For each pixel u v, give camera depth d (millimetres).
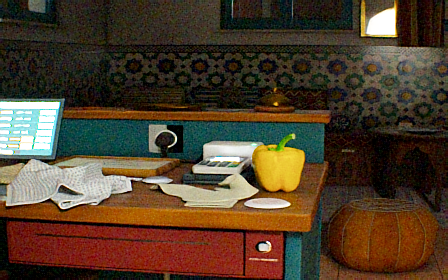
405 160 4985
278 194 1236
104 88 5880
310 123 1613
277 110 1641
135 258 1153
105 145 1696
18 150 1556
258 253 1122
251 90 5632
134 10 5795
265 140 1635
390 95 5577
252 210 1101
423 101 5543
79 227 1160
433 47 5467
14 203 1137
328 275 2891
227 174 1349
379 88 5582
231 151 1492
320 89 5626
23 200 1150
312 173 1474
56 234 1169
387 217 2885
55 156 1546
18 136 1570
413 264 2912
